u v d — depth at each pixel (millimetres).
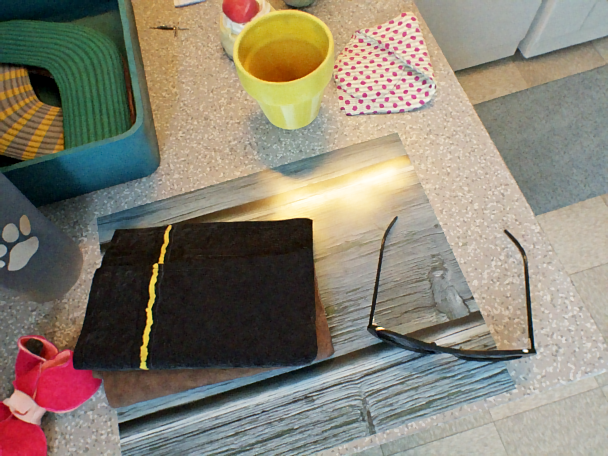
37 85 591
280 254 441
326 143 526
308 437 400
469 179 493
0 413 414
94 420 419
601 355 411
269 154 525
